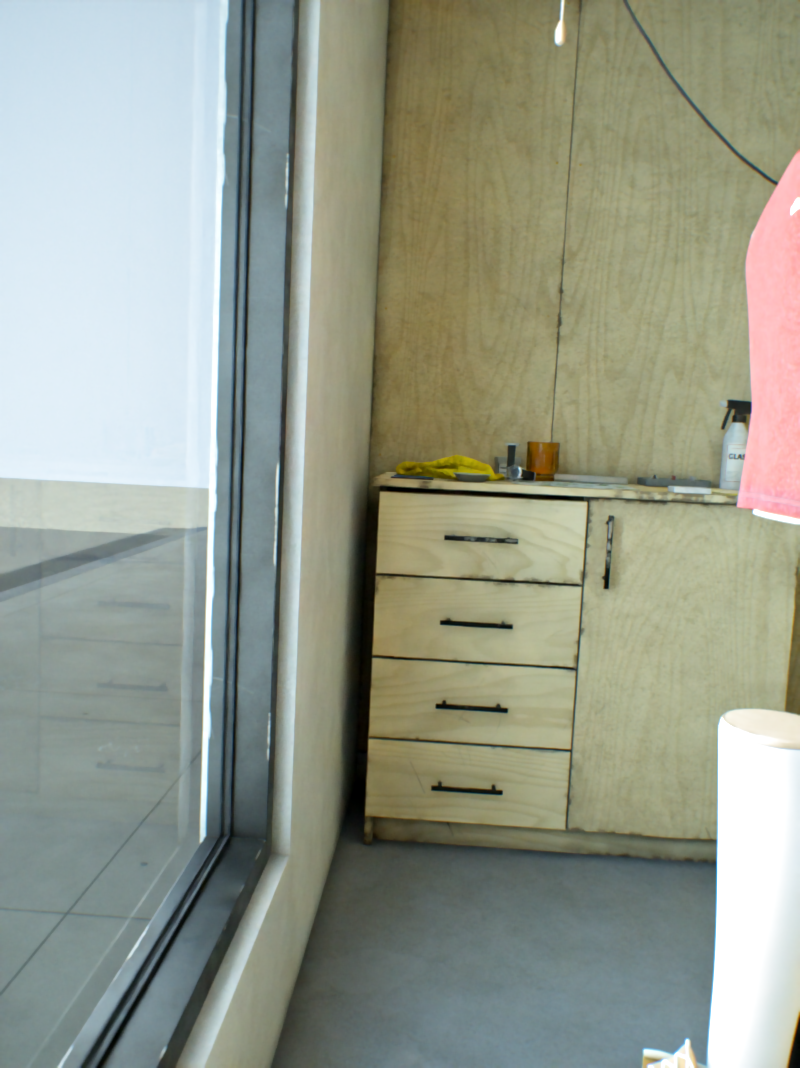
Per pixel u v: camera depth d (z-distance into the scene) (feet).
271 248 4.516
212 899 4.195
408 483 6.946
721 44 7.878
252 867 4.520
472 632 7.088
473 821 7.245
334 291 5.563
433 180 8.129
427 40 8.009
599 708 7.094
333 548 6.166
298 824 5.265
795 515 3.317
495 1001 5.415
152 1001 3.436
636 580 6.974
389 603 7.101
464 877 6.925
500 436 8.330
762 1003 2.700
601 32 7.922
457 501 6.988
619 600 6.997
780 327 3.388
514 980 5.635
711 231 8.041
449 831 7.469
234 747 4.794
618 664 7.049
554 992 5.533
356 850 7.288
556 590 7.017
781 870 2.602
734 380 8.162
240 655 4.741
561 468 8.329
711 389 8.181
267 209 4.497
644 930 6.295
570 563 6.989
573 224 8.101
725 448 7.968
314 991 5.427
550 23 7.938
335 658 6.613
